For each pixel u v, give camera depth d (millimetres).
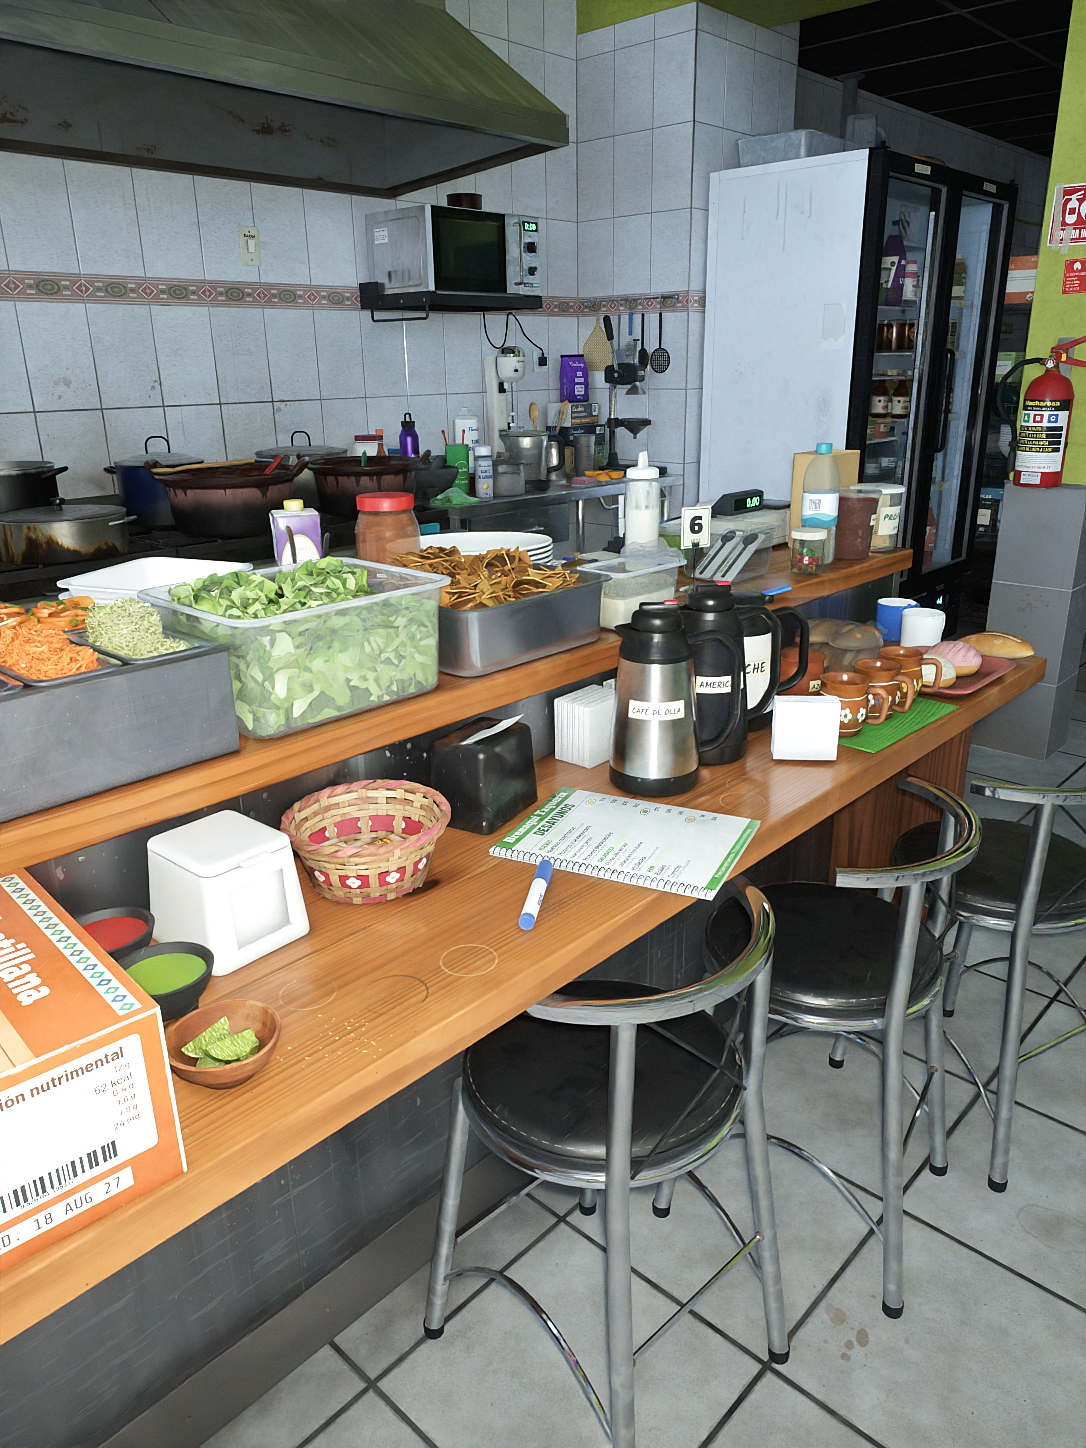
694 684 1435
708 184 4067
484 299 3629
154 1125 756
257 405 3503
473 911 1152
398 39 2864
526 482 3867
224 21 2366
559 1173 1191
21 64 2769
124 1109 736
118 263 3070
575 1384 1452
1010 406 7358
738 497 2325
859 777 1528
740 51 4032
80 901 1080
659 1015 1080
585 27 4141
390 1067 919
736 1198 1769
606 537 4752
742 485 4293
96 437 3135
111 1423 1259
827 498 2110
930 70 5422
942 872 1368
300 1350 1473
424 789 1272
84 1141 720
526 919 1107
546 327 4411
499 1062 1318
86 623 1161
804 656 1712
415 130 3521
